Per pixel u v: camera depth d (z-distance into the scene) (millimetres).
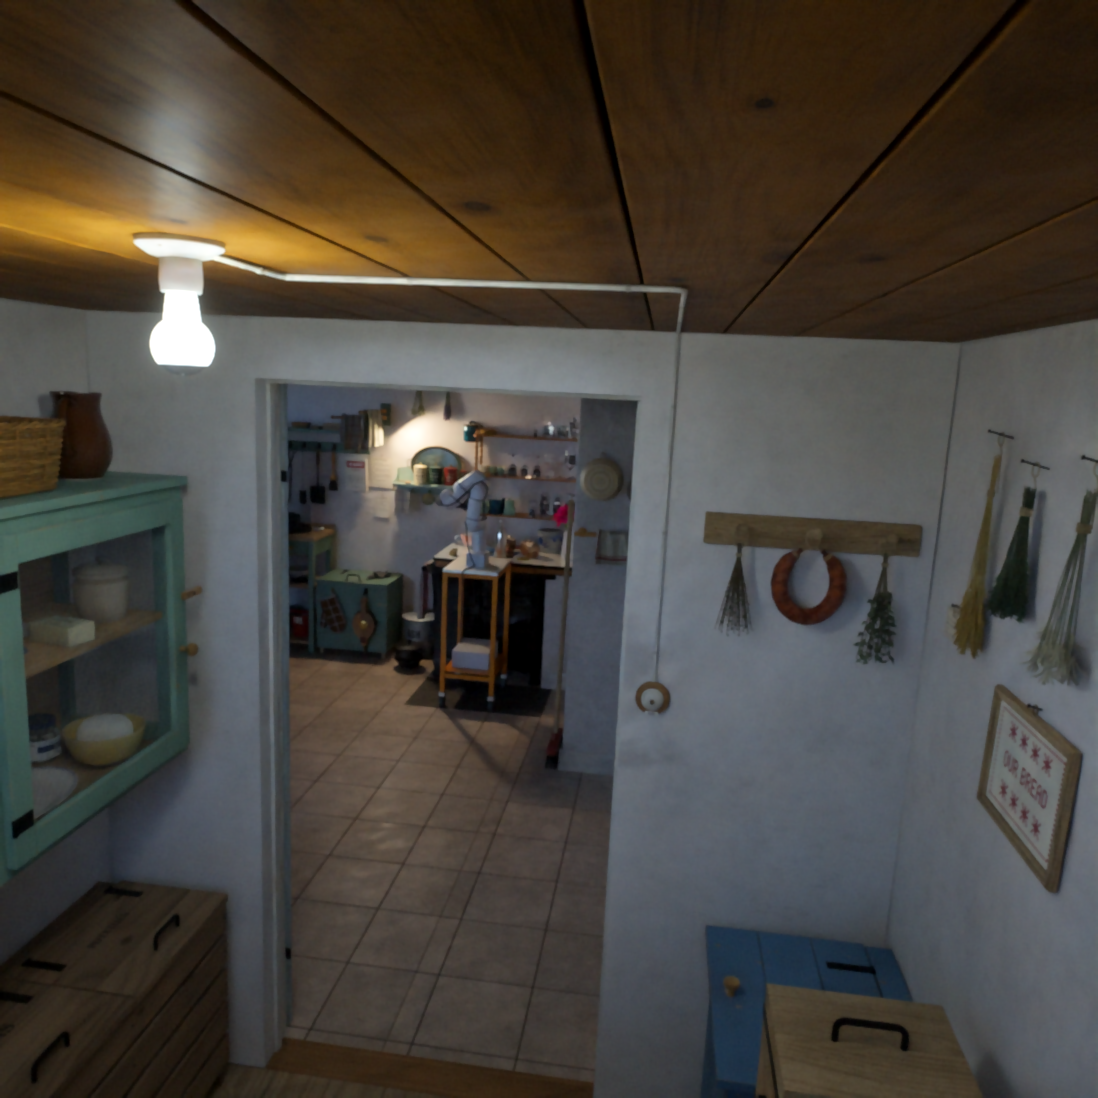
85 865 2207
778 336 1856
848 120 416
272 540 2162
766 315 1420
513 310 1548
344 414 5698
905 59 339
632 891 2125
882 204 589
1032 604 1389
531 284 1096
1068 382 1317
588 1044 2502
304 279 1135
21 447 1504
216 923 2172
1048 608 1332
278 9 320
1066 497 1297
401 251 905
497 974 2783
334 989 2679
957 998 1589
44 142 524
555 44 341
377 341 1979
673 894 2112
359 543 6151
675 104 405
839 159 484
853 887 2048
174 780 2245
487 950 2898
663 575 1982
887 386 1848
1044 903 1279
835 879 2050
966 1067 1261
